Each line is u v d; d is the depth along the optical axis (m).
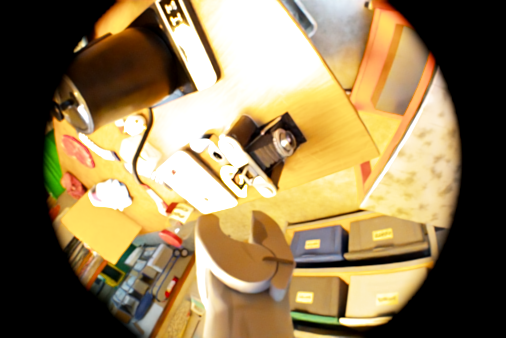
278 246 0.158
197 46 0.264
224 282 0.128
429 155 0.276
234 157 0.301
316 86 0.268
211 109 0.359
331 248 1.362
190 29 0.250
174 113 0.398
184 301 2.646
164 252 4.066
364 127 0.283
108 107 0.211
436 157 0.272
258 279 0.123
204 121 0.385
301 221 1.813
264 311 0.108
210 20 0.252
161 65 0.259
